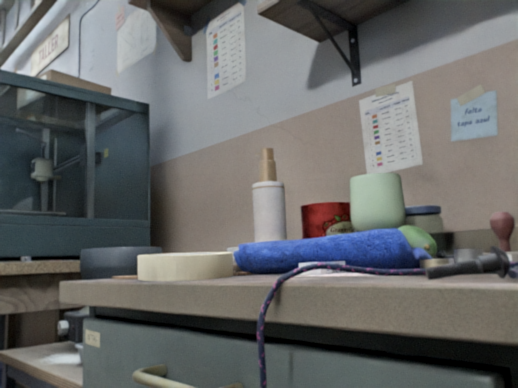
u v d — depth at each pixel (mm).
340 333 318
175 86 1507
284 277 313
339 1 892
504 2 770
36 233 1187
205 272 441
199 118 1394
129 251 1039
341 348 738
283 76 1141
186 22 1448
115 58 1855
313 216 763
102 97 1365
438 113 840
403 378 263
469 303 222
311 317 292
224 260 459
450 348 262
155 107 1592
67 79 1388
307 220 772
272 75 1171
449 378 244
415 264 498
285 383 328
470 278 271
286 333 354
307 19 953
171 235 1460
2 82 1183
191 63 1447
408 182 873
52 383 792
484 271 261
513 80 750
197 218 1363
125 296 472
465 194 793
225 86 1307
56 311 1952
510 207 740
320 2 893
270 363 340
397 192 695
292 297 305
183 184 1431
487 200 766
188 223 1396
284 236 766
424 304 238
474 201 781
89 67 2043
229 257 469
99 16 2003
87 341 570
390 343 290
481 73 789
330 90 1029
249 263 524
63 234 1233
